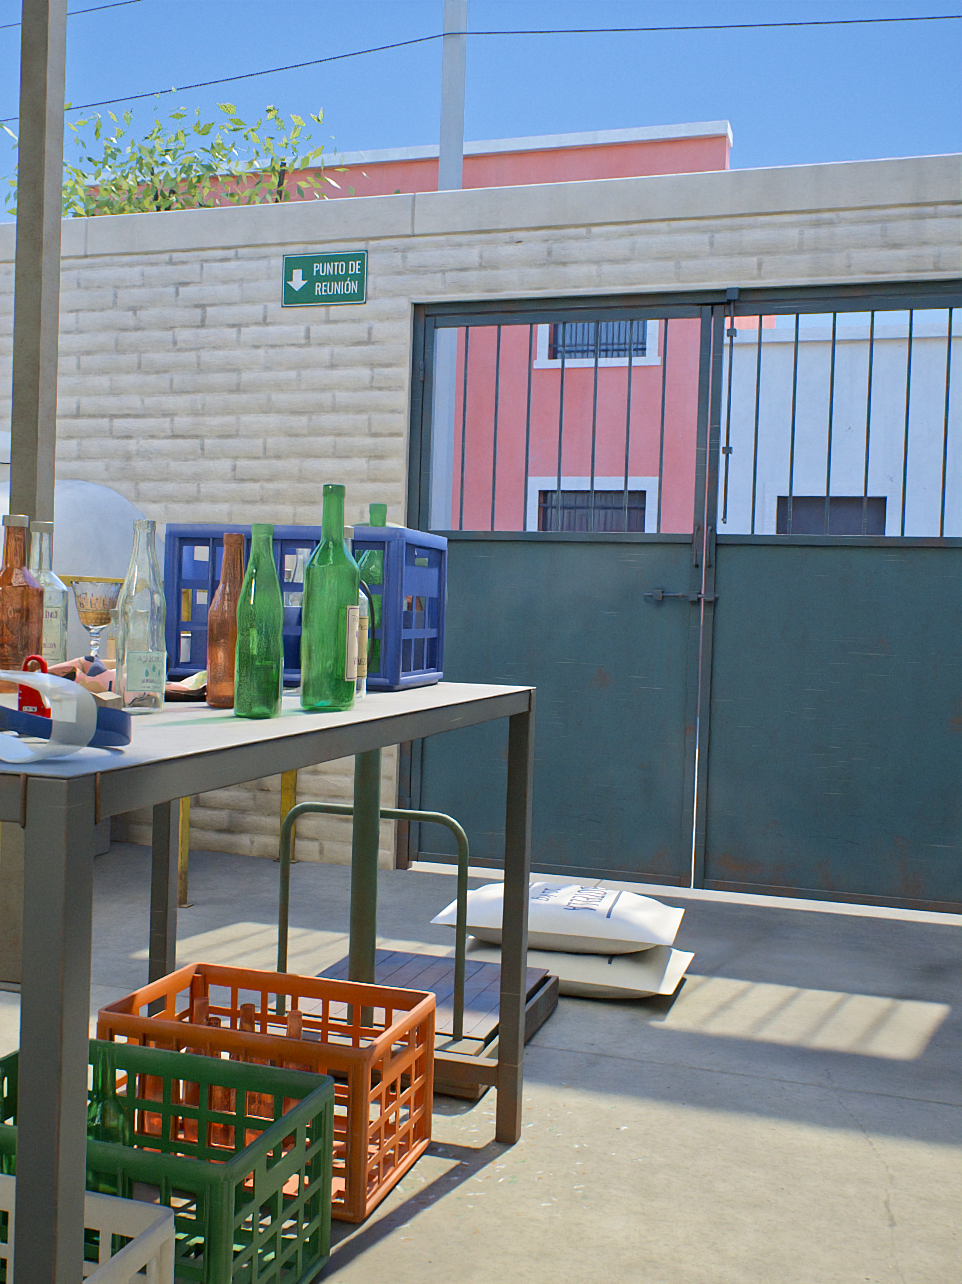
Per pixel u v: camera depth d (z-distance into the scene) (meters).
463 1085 2.483
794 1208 2.085
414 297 4.600
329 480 4.714
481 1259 1.889
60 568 3.967
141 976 3.245
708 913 4.137
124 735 1.112
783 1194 2.135
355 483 4.679
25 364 3.096
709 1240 1.969
